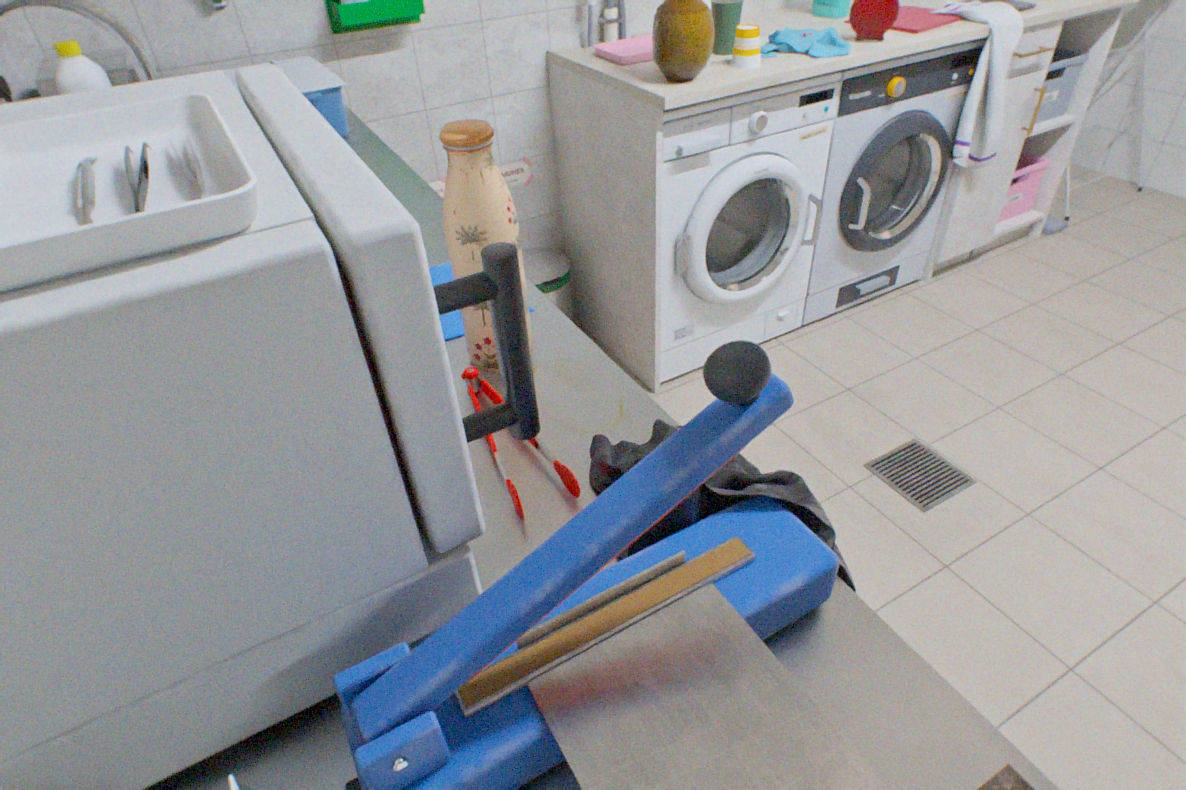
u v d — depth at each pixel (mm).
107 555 338
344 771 451
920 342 2334
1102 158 3345
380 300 343
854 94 1964
